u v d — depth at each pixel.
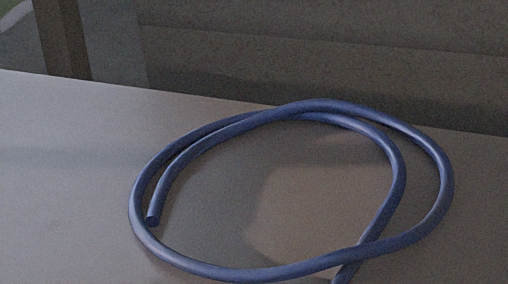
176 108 0.706
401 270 0.552
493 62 0.809
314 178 0.626
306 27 0.853
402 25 0.822
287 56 0.872
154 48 0.916
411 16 0.816
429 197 0.600
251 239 0.586
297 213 0.600
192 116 0.696
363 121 0.656
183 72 0.917
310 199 0.610
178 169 0.639
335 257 0.545
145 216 0.613
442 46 0.818
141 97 0.722
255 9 0.862
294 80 0.880
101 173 0.653
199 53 0.902
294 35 0.861
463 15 0.800
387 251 0.553
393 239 0.555
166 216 0.611
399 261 0.558
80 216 0.620
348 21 0.837
